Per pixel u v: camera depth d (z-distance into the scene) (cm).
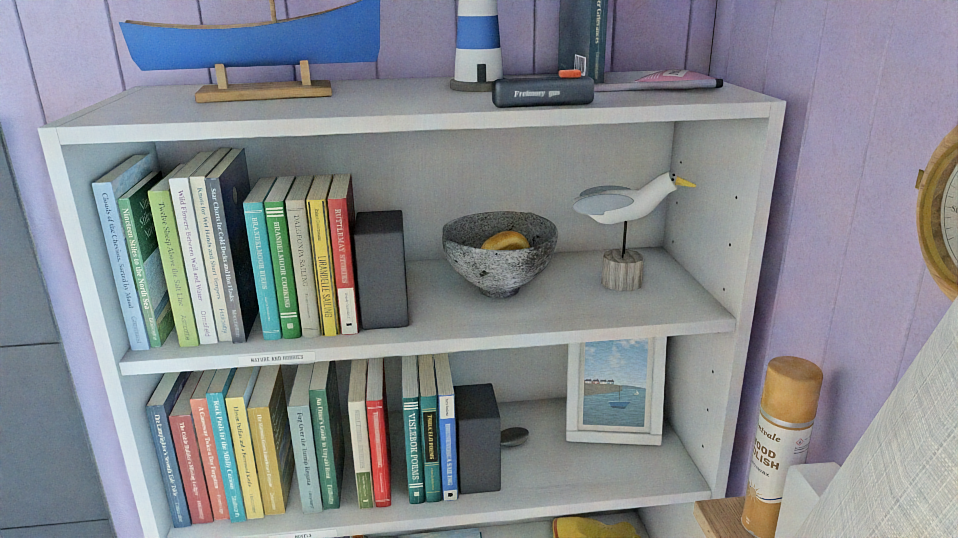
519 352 118.1
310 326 85.6
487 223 102.0
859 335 74.1
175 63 82.1
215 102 82.6
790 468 69.7
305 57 84.7
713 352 96.8
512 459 107.0
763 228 83.9
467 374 118.5
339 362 114.7
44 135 70.0
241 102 82.3
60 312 108.4
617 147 106.2
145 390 89.0
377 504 97.6
